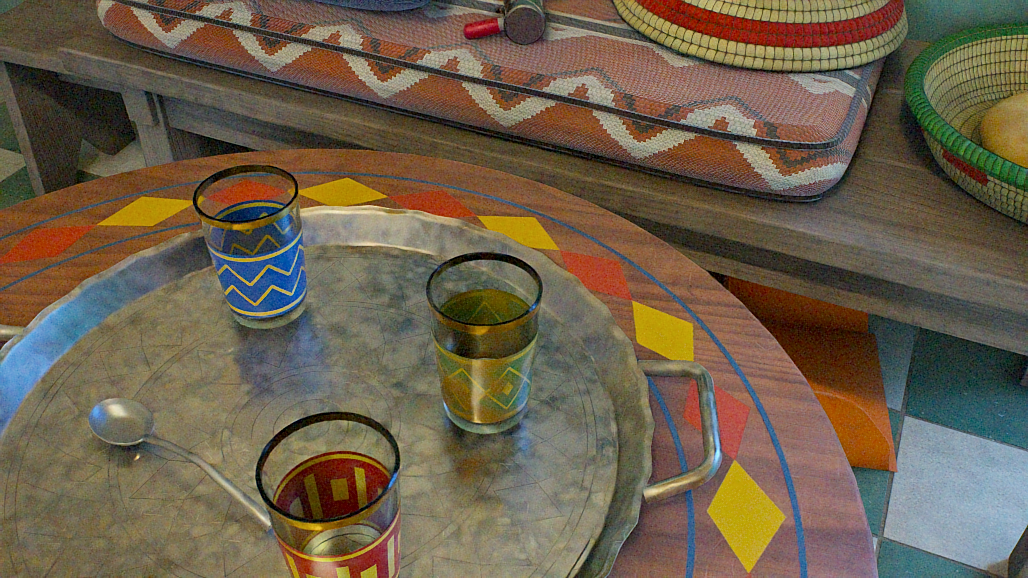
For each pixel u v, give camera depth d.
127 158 1.607
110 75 1.039
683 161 0.825
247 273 0.550
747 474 0.508
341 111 0.945
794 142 0.790
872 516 1.062
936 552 1.026
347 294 0.612
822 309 1.274
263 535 0.472
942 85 0.924
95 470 0.502
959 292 0.775
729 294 0.620
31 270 0.634
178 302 0.605
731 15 0.871
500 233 0.632
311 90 0.961
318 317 0.595
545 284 0.608
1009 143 0.843
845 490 0.500
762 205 0.828
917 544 1.034
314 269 0.631
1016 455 1.130
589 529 0.476
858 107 0.840
